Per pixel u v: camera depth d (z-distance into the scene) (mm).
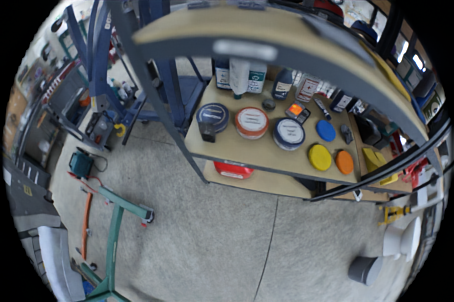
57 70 701
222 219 893
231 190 977
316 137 519
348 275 578
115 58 2137
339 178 443
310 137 519
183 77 1208
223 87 607
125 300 413
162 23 153
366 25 241
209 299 624
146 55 165
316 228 832
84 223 751
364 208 843
